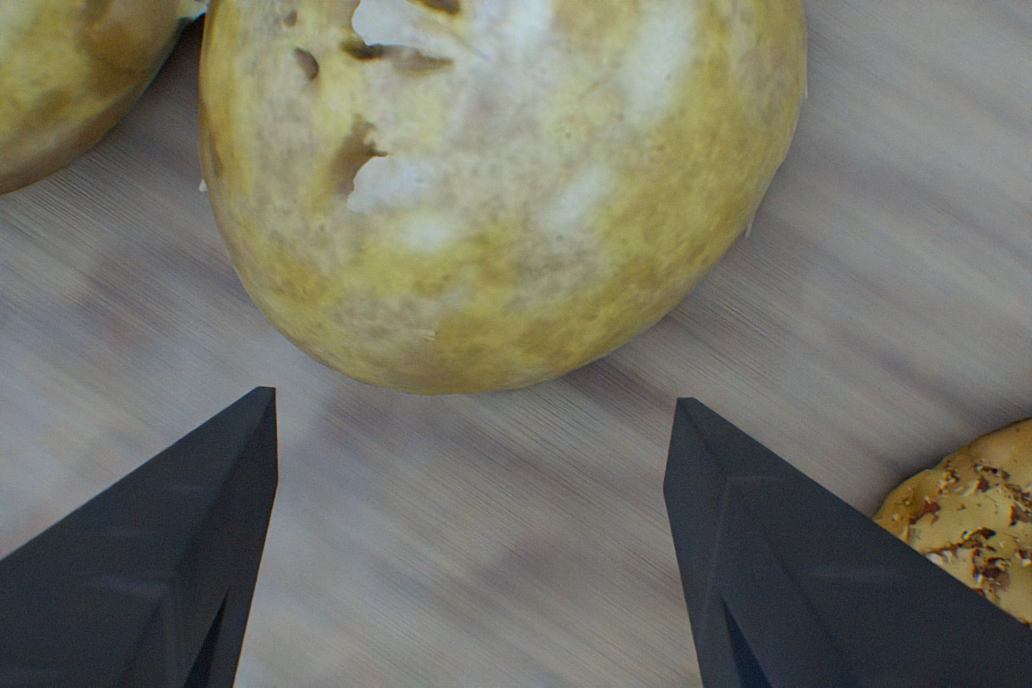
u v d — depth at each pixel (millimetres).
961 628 93
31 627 88
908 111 216
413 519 236
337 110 166
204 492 105
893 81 215
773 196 220
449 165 165
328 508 237
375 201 169
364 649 241
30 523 243
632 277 179
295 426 235
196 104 227
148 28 188
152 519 101
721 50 168
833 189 219
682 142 169
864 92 216
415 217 168
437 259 171
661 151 169
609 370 228
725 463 113
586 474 231
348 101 166
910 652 90
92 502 102
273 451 125
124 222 232
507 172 165
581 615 236
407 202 168
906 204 218
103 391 237
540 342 183
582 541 233
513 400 230
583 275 176
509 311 177
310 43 167
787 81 178
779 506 107
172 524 100
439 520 235
